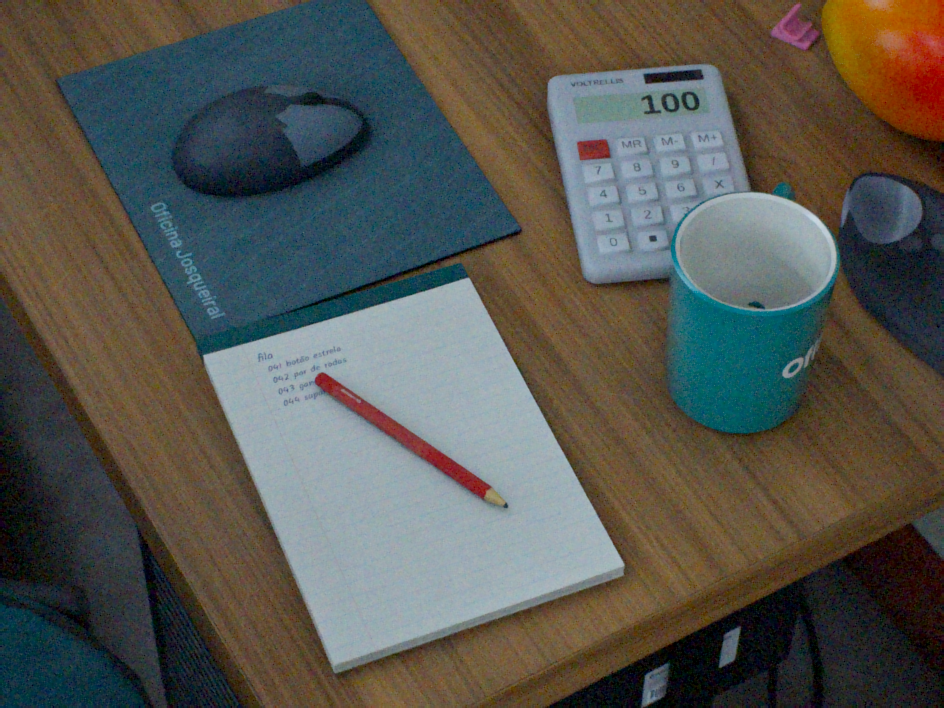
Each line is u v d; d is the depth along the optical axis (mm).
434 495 1101
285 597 1070
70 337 1173
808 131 1282
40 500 2027
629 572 1083
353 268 1204
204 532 1094
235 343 1160
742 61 1319
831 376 1165
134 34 1324
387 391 1143
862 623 1957
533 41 1327
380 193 1240
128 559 1987
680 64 1316
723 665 1510
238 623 1060
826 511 1109
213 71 1301
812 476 1122
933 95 1220
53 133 1270
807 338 1092
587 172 1231
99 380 1154
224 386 1142
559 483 1106
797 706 1902
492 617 1062
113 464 1130
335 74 1301
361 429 1127
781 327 1072
